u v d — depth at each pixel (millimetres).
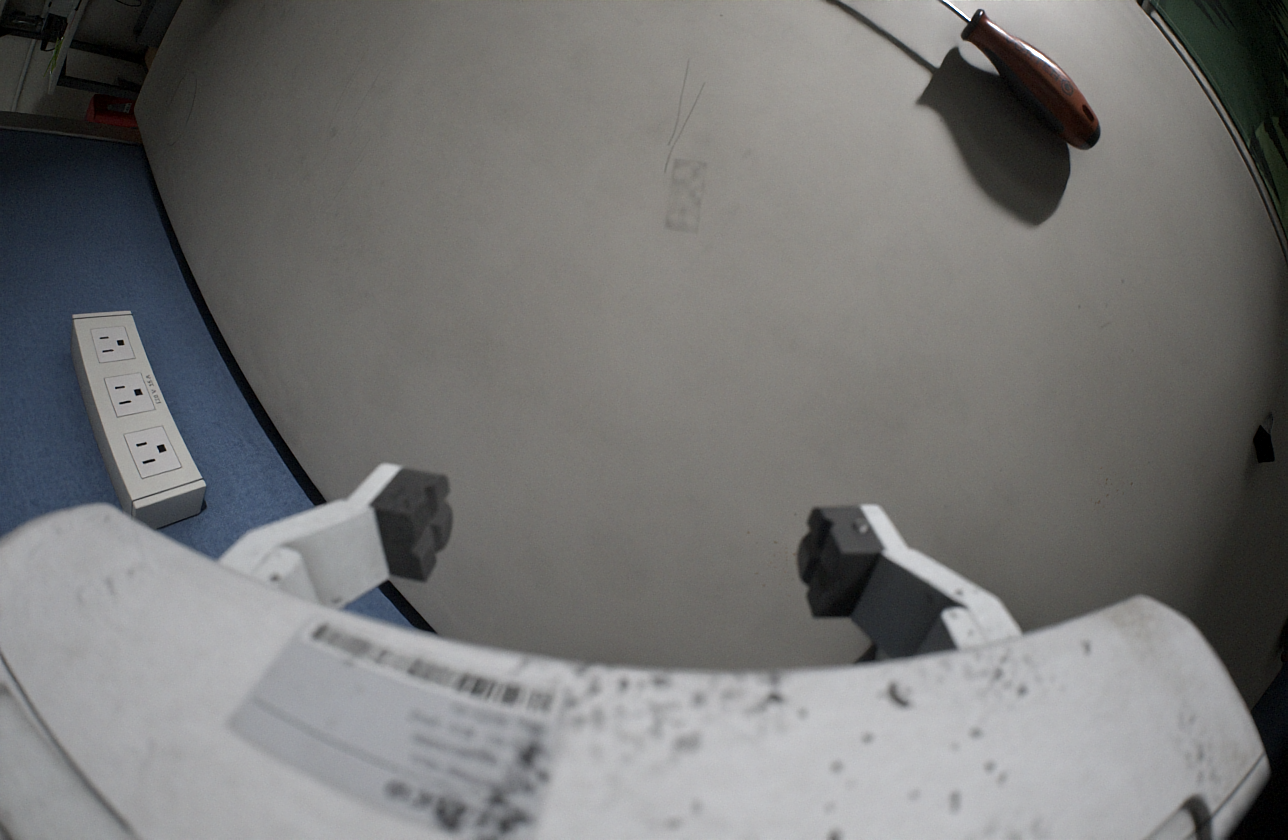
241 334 296
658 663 215
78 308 225
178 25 335
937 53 146
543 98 205
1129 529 127
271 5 269
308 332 268
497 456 231
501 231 218
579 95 199
